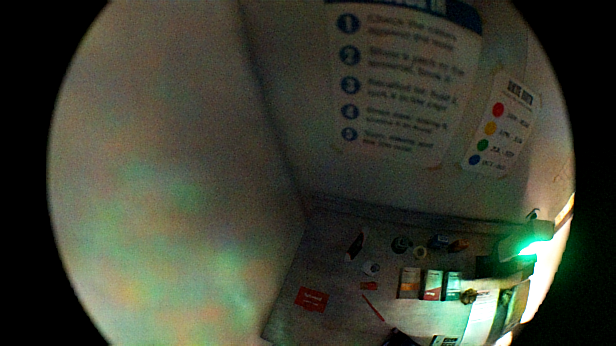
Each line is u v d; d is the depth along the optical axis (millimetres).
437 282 396
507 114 162
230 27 222
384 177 480
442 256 475
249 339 444
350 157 468
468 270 390
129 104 111
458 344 175
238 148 351
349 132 402
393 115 322
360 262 548
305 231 665
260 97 384
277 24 240
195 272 251
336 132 416
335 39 240
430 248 514
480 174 312
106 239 83
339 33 228
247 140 375
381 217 626
